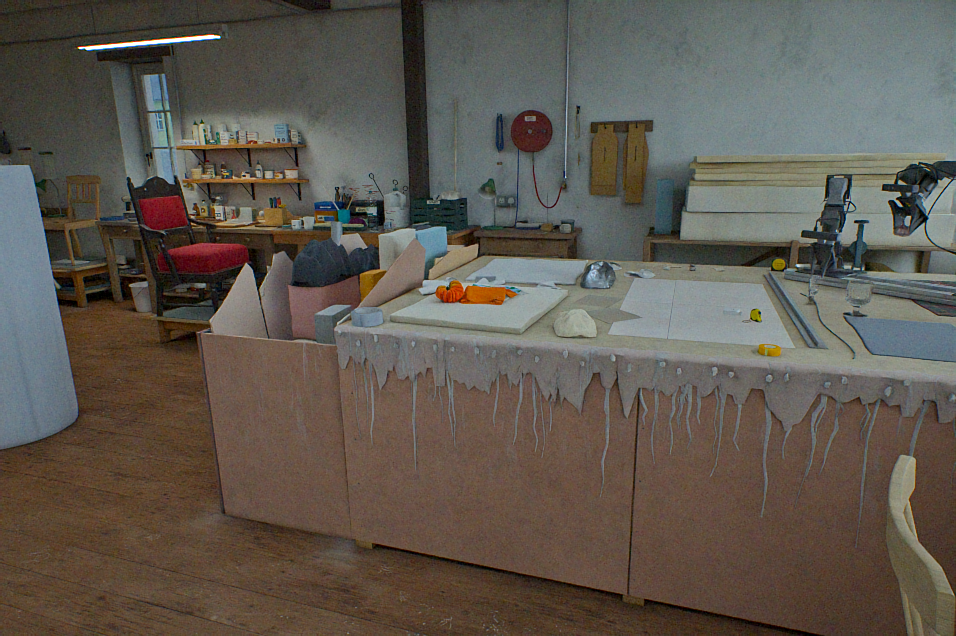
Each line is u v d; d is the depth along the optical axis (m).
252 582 2.173
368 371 2.141
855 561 1.767
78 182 6.540
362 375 2.153
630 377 1.831
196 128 6.036
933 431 1.618
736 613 1.924
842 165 3.914
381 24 5.259
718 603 1.935
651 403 1.844
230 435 2.470
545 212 5.209
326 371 2.240
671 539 1.932
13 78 6.719
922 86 4.170
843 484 1.724
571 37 4.801
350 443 2.244
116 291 6.452
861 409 1.661
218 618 2.004
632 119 4.807
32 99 6.707
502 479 2.076
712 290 2.621
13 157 7.010
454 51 5.118
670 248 4.956
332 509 2.395
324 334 2.386
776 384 1.703
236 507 2.560
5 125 6.927
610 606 2.033
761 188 4.075
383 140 5.516
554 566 2.095
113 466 3.013
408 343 2.044
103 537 2.445
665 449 1.866
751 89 4.497
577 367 1.875
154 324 5.614
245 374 2.366
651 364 1.800
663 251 4.979
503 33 4.957
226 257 4.931
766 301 2.415
